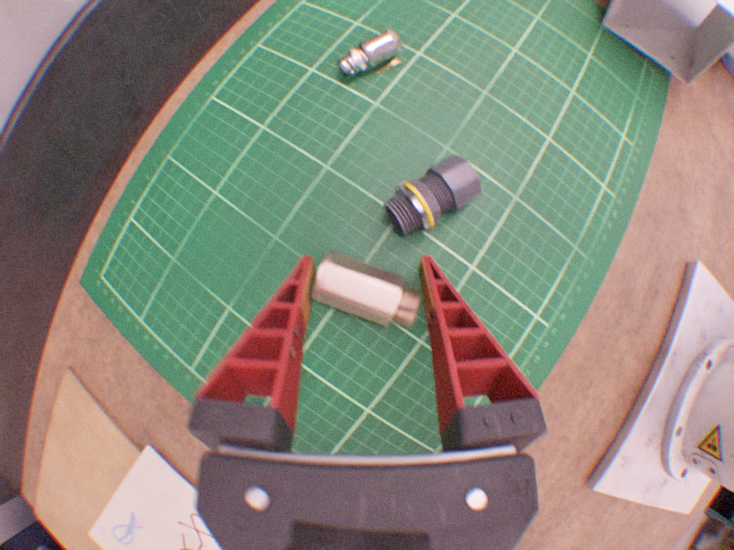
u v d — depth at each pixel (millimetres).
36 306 168
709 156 166
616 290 169
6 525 234
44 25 80
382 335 174
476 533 61
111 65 131
